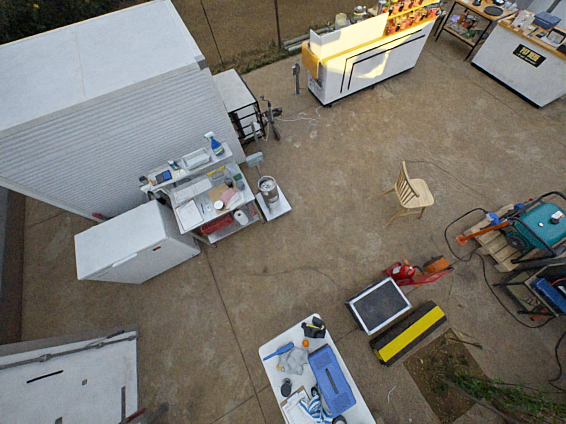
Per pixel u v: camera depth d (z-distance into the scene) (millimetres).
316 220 3054
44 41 2068
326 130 3769
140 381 2336
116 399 1700
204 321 2562
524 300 2400
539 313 2235
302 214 3103
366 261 2782
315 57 3200
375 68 3777
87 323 2605
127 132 2010
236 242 2965
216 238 2752
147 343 2488
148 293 2725
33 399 1234
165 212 2417
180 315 2601
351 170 3391
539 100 3687
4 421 1100
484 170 3289
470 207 3040
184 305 2647
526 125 3632
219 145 2049
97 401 1561
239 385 2286
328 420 1549
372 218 3032
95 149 1992
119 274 2300
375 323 2186
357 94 4127
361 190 3230
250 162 2550
